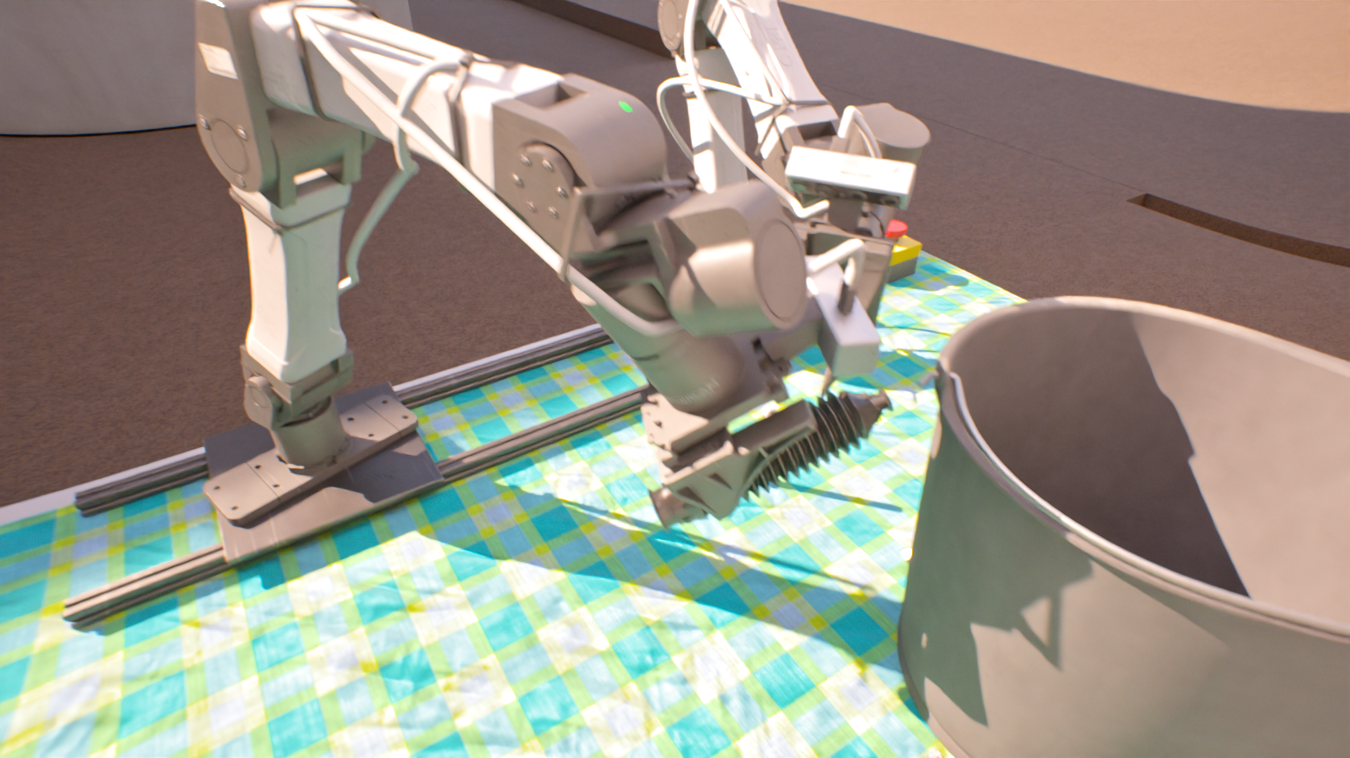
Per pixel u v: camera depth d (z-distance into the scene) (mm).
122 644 601
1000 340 548
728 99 817
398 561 674
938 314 1053
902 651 592
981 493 416
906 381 917
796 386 905
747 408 425
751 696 570
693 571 667
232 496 688
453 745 535
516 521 715
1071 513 649
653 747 536
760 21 708
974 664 469
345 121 425
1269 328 2434
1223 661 353
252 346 621
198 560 645
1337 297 2606
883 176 524
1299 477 513
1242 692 362
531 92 371
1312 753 386
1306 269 2786
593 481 761
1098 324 558
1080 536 359
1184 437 570
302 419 693
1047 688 425
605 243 359
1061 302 551
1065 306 550
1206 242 2988
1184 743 399
